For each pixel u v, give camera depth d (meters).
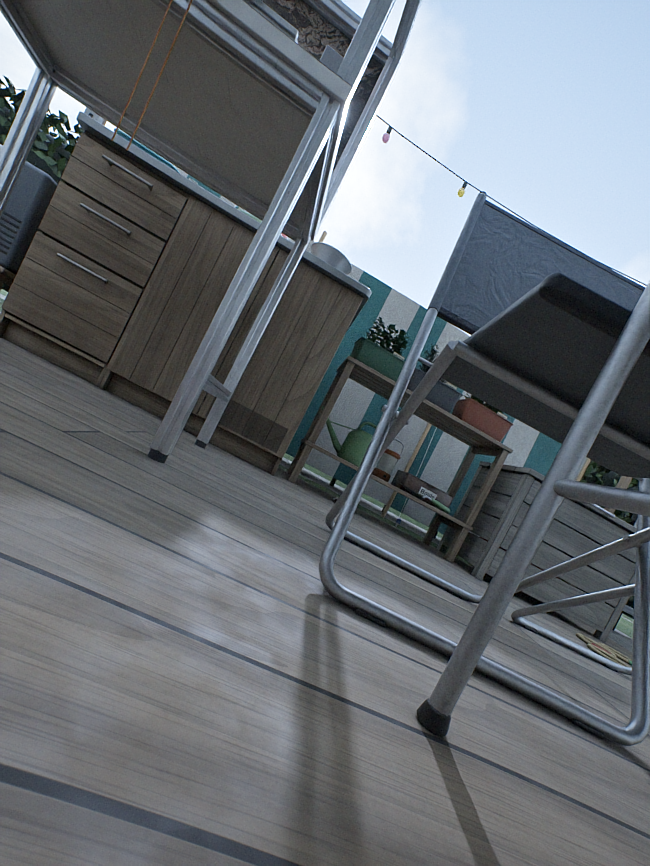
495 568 1.832
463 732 0.386
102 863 0.154
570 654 1.121
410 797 0.266
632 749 0.602
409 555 1.424
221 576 0.452
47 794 0.166
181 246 1.533
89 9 0.949
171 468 0.848
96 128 1.439
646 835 0.384
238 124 1.037
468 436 2.025
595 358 0.450
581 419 0.357
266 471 1.701
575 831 0.328
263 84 0.827
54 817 0.160
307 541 0.836
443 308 0.839
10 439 0.531
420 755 0.316
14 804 0.158
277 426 1.637
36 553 0.317
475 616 0.364
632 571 1.919
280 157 1.075
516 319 0.455
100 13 0.942
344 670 0.386
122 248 1.509
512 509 1.815
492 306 0.882
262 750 0.241
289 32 0.800
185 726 0.229
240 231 1.553
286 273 1.379
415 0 1.183
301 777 0.236
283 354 1.615
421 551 1.744
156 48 0.946
